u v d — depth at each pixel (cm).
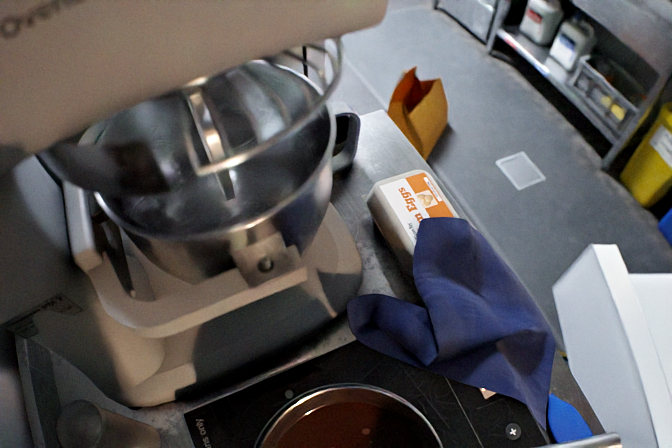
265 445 36.2
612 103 164.3
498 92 205.2
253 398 45.9
